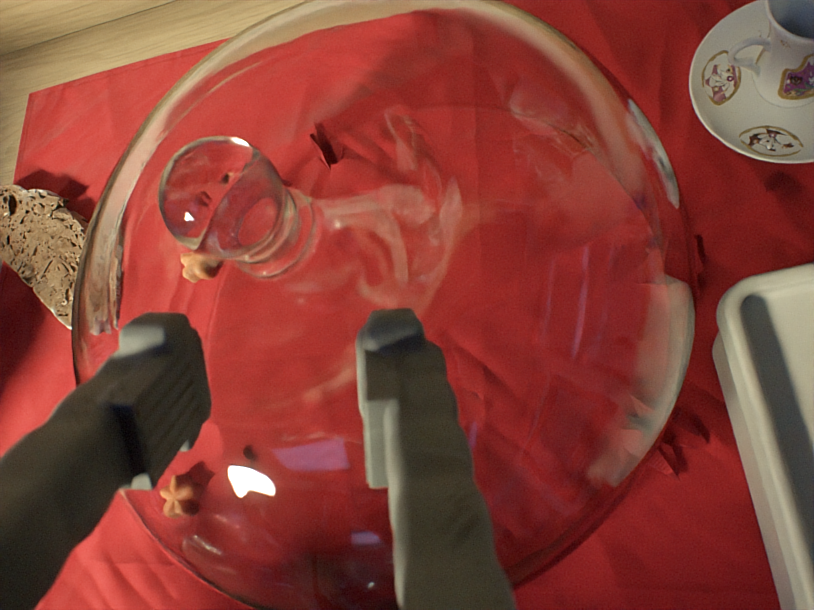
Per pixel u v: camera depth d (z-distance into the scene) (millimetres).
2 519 108
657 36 377
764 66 320
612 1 393
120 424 143
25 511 112
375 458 147
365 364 157
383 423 144
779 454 219
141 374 153
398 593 113
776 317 241
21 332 490
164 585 391
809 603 205
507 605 91
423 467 122
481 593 93
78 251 474
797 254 321
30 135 549
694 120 356
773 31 290
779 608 285
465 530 106
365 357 160
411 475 120
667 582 303
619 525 316
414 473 121
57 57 566
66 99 545
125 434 144
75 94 542
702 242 338
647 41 378
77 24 556
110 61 539
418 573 97
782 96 323
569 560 320
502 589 94
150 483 150
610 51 385
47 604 415
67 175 519
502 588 94
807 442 227
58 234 485
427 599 92
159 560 398
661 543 308
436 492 114
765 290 238
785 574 248
